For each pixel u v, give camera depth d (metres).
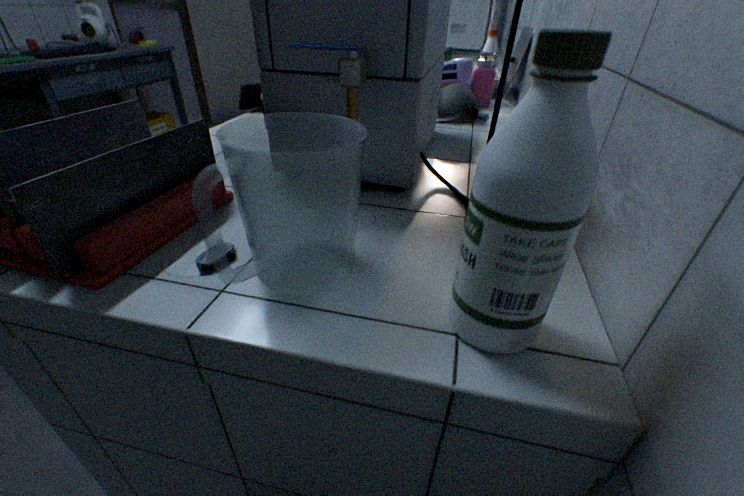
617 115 0.346
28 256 0.339
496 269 0.231
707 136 0.215
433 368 0.258
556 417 0.237
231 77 3.435
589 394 0.244
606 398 0.242
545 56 0.182
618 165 0.327
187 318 0.292
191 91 3.852
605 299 0.311
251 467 0.398
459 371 0.257
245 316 0.296
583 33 0.170
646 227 0.265
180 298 0.312
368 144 0.461
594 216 0.362
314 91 0.440
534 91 0.196
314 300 0.314
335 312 0.302
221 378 0.305
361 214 0.445
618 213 0.312
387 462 0.326
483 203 0.221
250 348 0.273
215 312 0.299
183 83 3.824
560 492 0.290
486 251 0.230
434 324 0.294
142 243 0.352
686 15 0.258
